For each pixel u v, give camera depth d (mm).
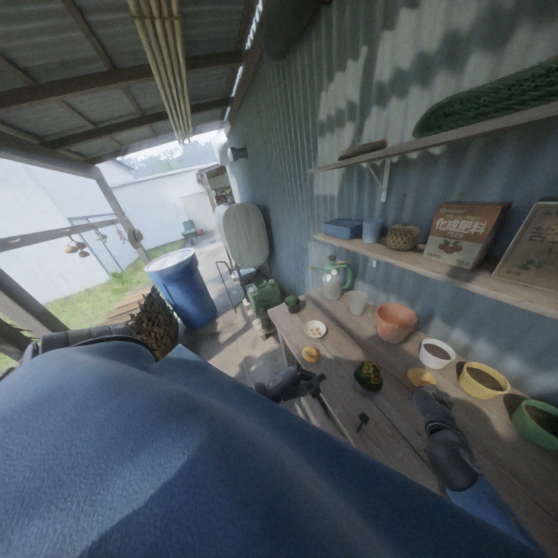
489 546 54
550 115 192
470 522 59
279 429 97
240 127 1698
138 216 7155
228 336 1886
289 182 1224
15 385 82
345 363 617
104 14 645
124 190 6577
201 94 1430
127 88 1047
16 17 561
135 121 1371
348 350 661
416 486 70
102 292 4127
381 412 461
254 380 1371
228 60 1041
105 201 5665
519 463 322
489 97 238
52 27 630
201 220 8253
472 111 265
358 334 716
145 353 178
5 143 885
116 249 5359
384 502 68
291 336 791
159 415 57
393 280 711
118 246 5536
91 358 96
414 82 419
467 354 527
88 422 58
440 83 378
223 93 1529
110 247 5066
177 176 7121
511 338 423
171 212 7620
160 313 1773
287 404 1159
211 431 53
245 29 905
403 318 650
